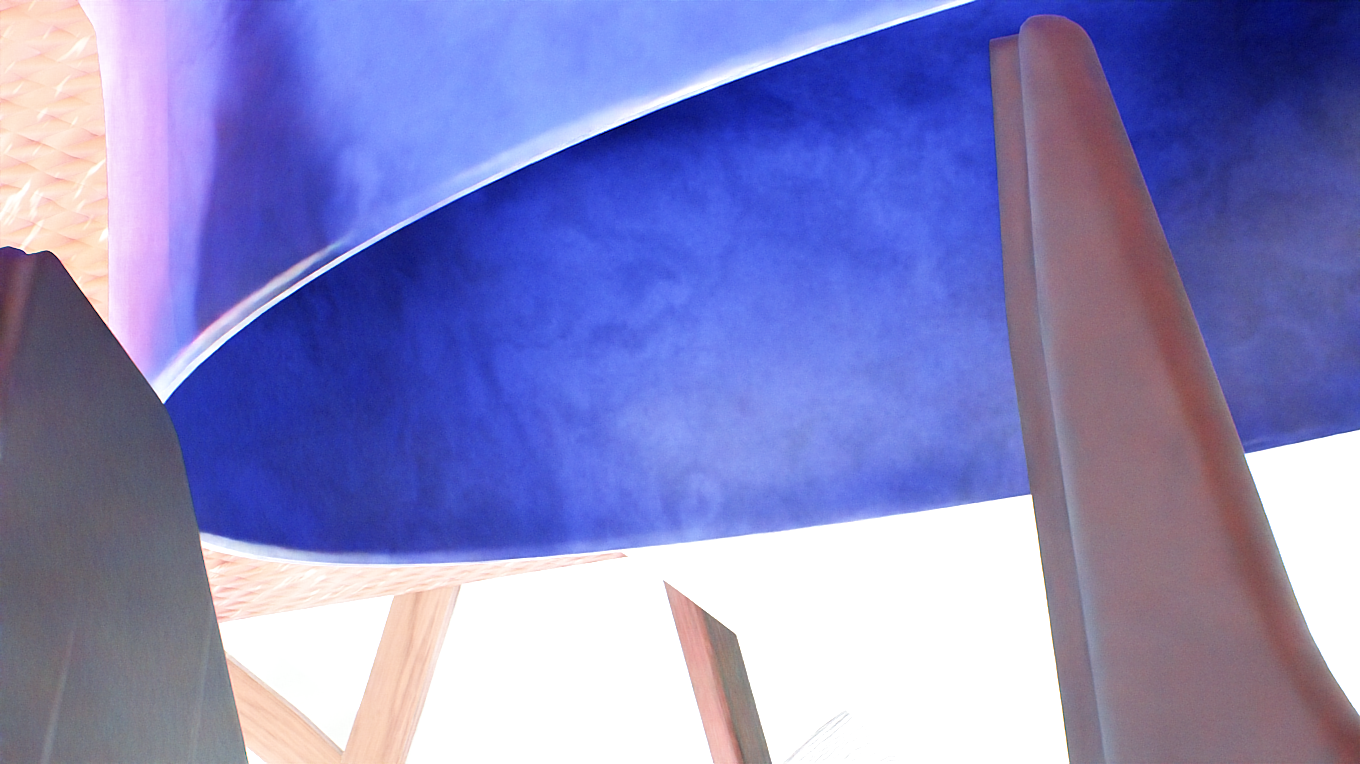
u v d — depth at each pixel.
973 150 0.197
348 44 0.118
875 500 0.196
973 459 0.197
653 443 0.191
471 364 0.183
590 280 0.190
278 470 0.168
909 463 0.197
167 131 0.129
